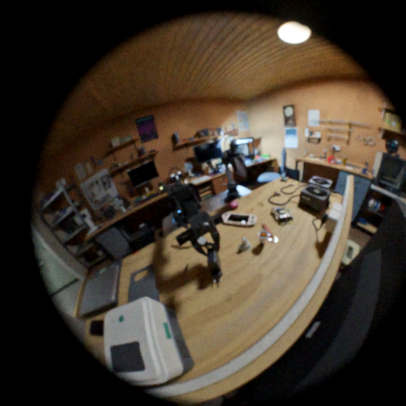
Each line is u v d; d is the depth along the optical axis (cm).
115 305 21.0
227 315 22.0
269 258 34.2
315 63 45.9
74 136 59.6
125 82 49.1
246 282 29.1
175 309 23.9
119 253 137.1
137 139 138.2
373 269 13.8
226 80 116.5
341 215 23.0
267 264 32.6
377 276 11.0
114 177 140.4
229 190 98.5
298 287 23.7
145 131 142.7
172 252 43.6
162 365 6.3
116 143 114.4
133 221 191.2
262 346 8.0
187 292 28.6
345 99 64.5
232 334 17.7
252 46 43.6
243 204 65.8
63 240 75.8
